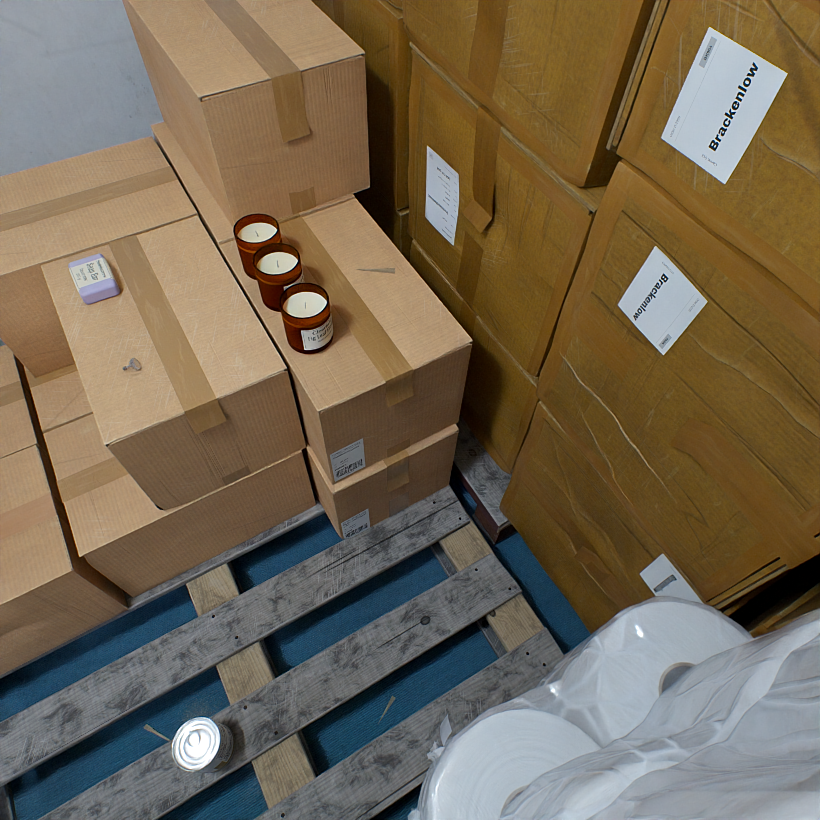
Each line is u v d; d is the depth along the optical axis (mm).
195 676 1111
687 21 473
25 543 978
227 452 970
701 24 465
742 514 646
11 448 1072
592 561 1017
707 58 471
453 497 1309
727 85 467
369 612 1298
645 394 707
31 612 986
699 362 612
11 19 1115
